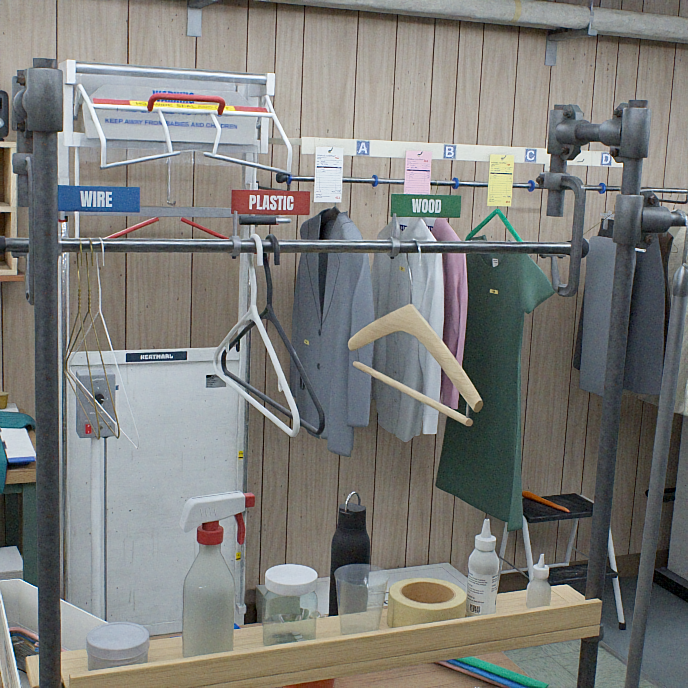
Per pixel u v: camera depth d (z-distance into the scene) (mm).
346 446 3423
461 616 1510
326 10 3718
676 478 4703
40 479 1248
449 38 3913
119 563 3500
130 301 3644
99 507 3030
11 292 3489
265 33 3652
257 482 3944
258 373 3868
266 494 3966
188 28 3545
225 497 1380
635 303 3902
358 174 3874
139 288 3647
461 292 3456
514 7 3707
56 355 1230
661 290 3759
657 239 3774
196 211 3332
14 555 3343
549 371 4344
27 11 3351
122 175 3557
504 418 3708
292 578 1432
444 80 3935
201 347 3769
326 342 3520
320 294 3645
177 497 3534
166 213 3297
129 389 3407
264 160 3732
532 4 3736
